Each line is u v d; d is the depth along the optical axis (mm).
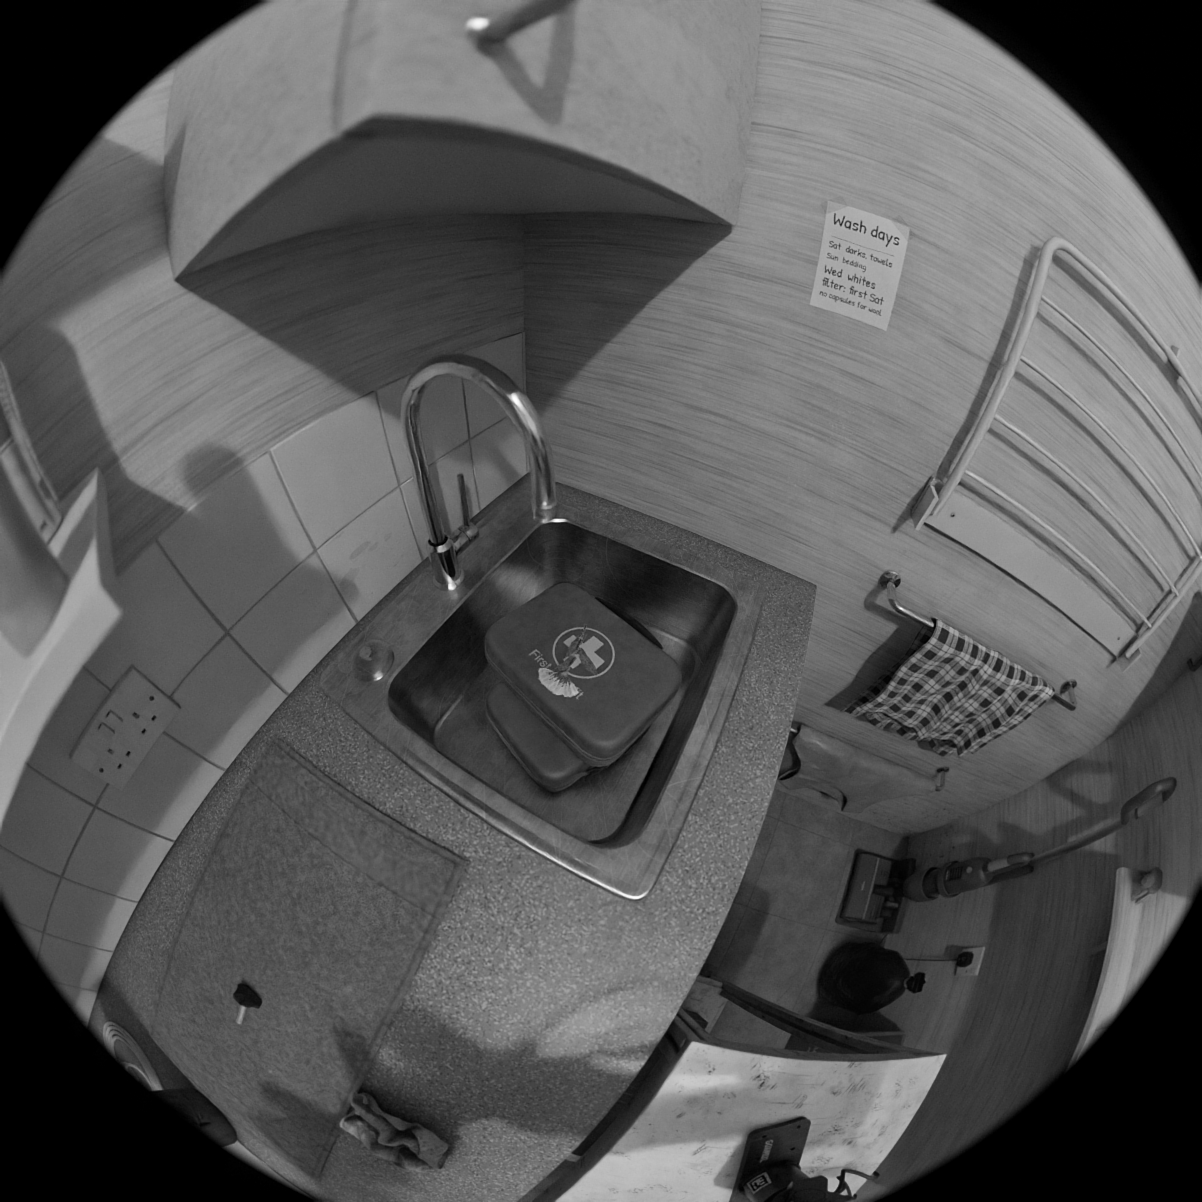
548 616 577
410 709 532
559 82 72
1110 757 337
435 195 192
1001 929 395
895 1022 459
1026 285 186
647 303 482
